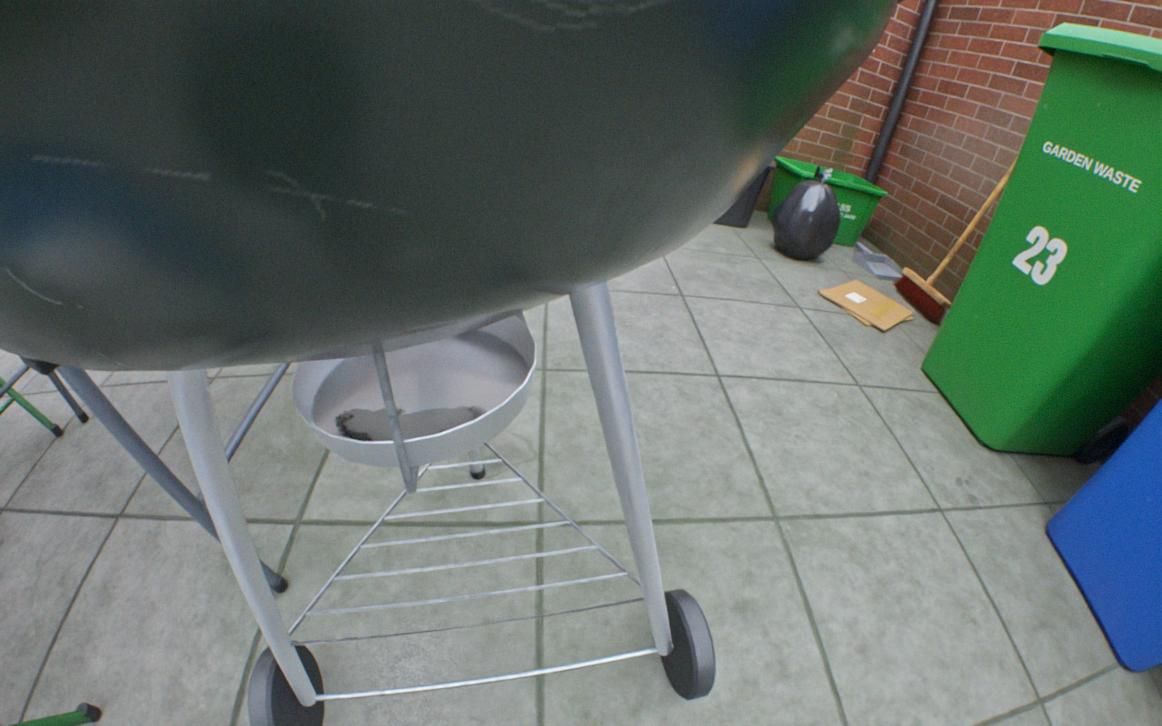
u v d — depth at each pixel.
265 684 0.393
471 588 0.661
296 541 0.672
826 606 0.693
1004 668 0.621
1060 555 0.802
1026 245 0.817
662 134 0.073
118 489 0.679
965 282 1.043
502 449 0.861
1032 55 1.028
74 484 0.665
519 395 0.291
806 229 1.637
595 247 0.101
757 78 0.070
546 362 1.067
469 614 0.632
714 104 0.072
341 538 0.689
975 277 1.001
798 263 1.774
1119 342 0.699
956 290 1.691
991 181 1.395
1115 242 0.588
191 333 0.071
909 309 1.629
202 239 0.052
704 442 0.931
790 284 1.589
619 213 0.093
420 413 0.293
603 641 0.627
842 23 0.063
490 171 0.064
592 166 0.074
